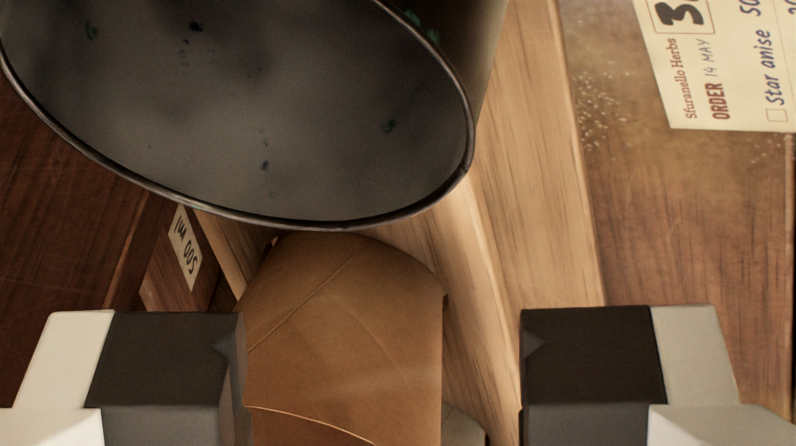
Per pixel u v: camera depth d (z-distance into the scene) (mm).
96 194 696
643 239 747
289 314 567
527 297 800
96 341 136
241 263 624
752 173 683
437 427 573
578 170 704
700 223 724
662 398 122
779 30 606
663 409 121
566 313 135
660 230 737
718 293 765
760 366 807
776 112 645
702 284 763
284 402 543
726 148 675
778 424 118
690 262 751
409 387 562
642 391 124
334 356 555
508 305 609
